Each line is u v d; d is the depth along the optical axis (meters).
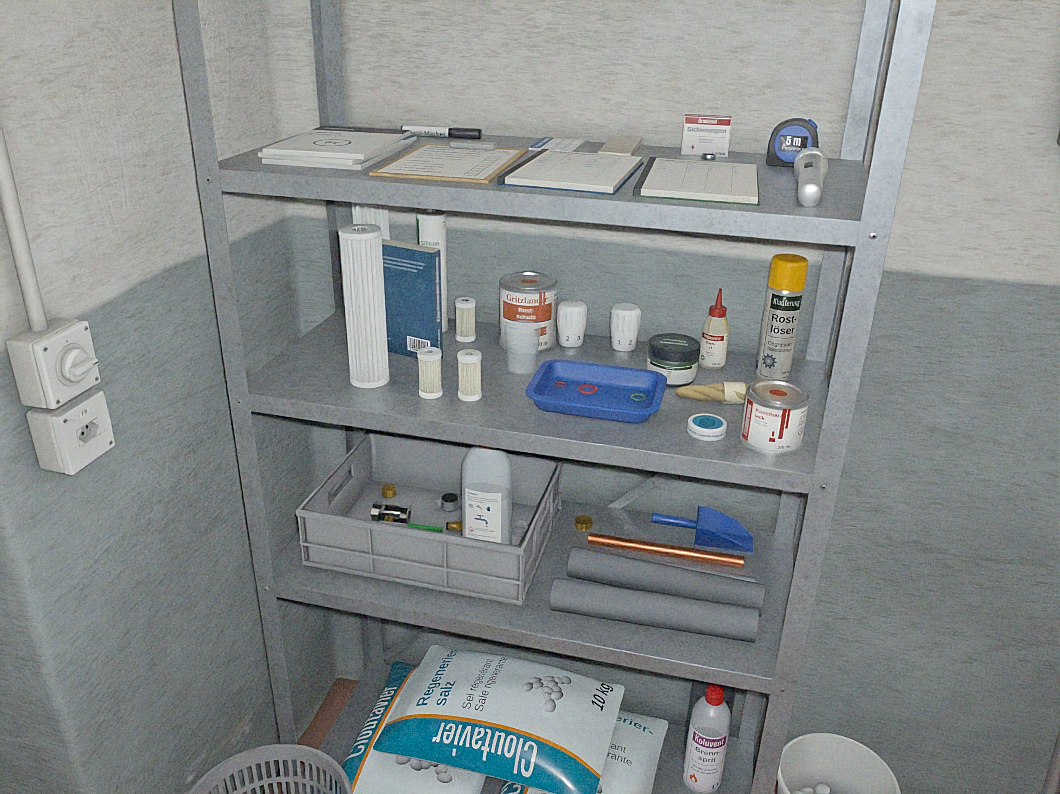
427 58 1.455
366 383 1.351
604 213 1.072
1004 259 1.360
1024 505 1.522
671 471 1.201
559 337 1.484
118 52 1.150
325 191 1.153
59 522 1.161
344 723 1.903
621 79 1.392
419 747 1.664
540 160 1.228
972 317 1.410
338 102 1.510
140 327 1.273
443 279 1.531
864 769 1.706
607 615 1.401
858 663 1.749
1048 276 1.354
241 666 1.684
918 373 1.472
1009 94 1.262
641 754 1.751
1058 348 1.396
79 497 1.193
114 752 1.335
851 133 1.326
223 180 1.185
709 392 1.318
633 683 1.920
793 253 1.440
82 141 1.111
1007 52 1.241
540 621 1.414
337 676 2.132
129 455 1.285
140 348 1.279
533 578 1.514
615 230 1.499
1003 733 1.732
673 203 1.056
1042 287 1.363
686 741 1.846
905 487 1.565
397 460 1.734
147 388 1.306
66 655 1.204
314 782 1.575
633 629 1.402
